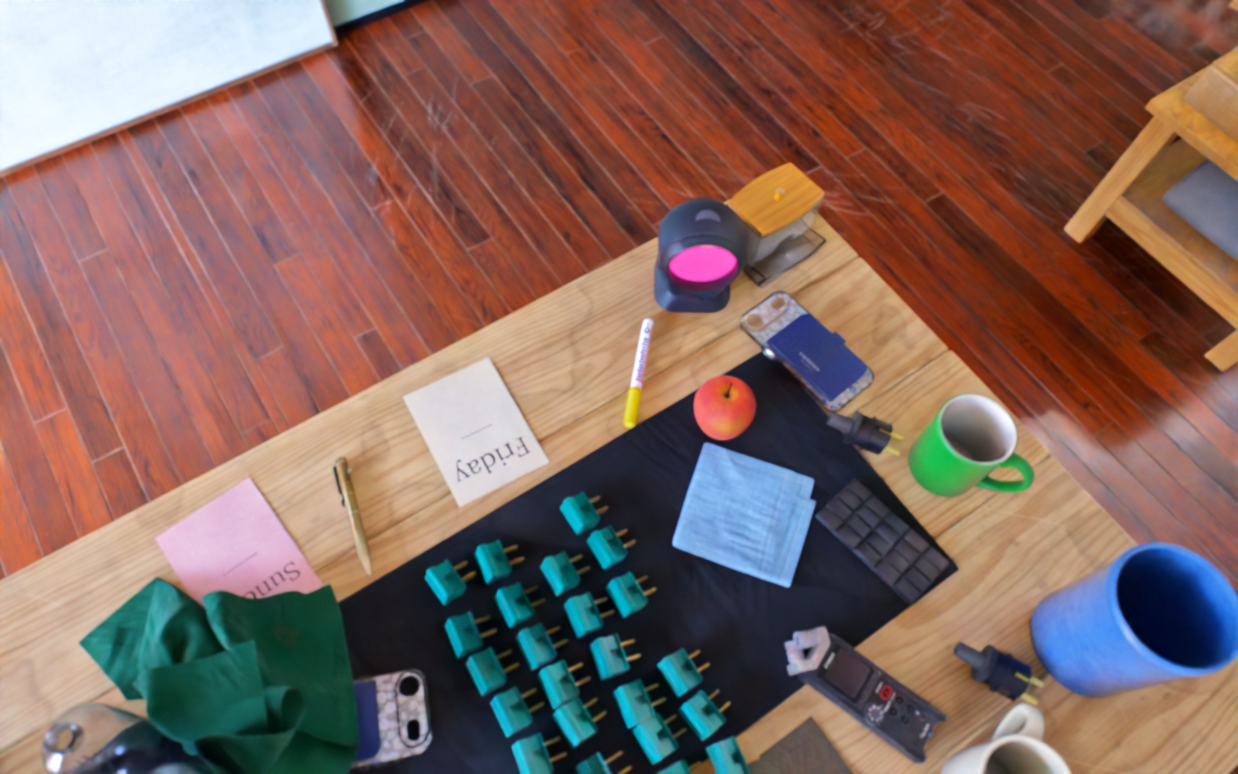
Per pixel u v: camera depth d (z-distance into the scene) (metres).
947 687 0.816
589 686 0.803
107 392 1.754
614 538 0.854
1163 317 1.942
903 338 0.999
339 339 1.833
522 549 0.862
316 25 2.159
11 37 1.778
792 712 0.800
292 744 0.752
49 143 1.998
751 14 2.368
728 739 0.769
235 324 1.841
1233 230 1.787
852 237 2.016
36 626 0.810
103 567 0.839
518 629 0.825
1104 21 2.410
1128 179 1.844
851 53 2.310
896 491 0.909
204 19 1.982
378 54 2.240
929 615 0.848
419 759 0.768
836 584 0.857
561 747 0.777
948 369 0.982
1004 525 0.895
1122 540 0.893
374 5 2.246
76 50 1.872
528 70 2.234
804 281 1.032
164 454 1.695
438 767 0.765
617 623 0.831
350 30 2.260
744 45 2.309
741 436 0.930
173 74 2.042
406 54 2.244
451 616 0.828
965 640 0.838
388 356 1.818
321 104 2.149
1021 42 2.356
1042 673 0.827
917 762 0.770
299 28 2.138
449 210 2.008
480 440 0.916
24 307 1.841
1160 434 1.801
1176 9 2.447
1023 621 0.849
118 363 1.786
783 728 0.793
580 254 1.963
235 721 0.734
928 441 0.863
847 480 0.911
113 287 1.873
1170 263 1.868
